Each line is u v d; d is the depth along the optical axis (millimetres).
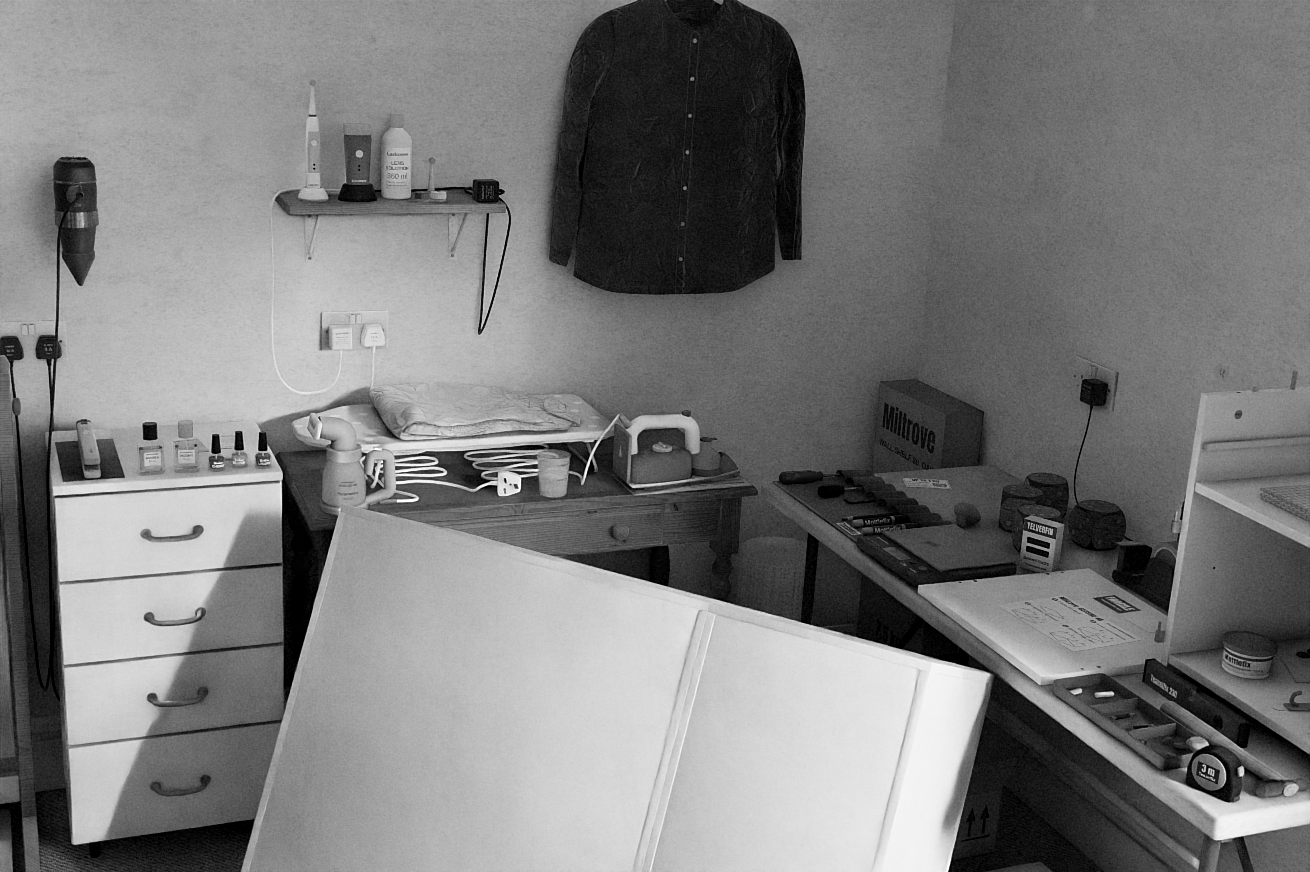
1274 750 2483
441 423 3360
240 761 3351
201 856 3391
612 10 3539
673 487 3472
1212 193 3115
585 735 2698
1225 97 3068
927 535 3219
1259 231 3005
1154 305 3290
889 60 3882
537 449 3683
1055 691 2624
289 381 3574
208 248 3431
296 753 2948
